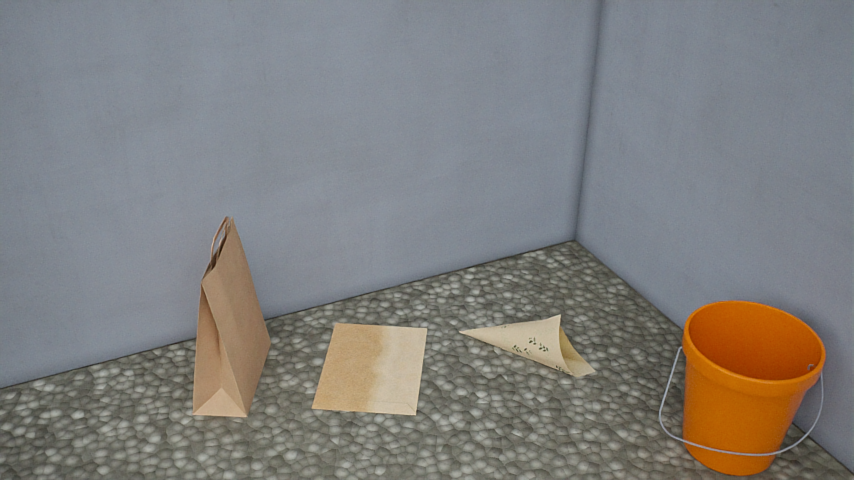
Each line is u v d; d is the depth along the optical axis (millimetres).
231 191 2036
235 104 1941
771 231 1888
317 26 1939
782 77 1771
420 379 2064
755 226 1927
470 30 2111
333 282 2284
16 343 1980
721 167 1981
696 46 1969
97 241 1950
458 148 2258
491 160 2322
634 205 2299
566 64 2282
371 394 2017
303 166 2087
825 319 1807
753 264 1957
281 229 2141
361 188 2186
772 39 1773
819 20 1662
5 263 1883
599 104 2340
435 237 2361
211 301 1810
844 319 1763
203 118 1924
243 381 1936
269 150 2029
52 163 1828
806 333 1793
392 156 2182
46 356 2027
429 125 2187
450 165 2272
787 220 1841
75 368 2074
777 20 1751
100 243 1956
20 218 1852
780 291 1902
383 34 2017
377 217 2248
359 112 2084
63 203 1877
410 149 2195
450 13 2067
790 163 1800
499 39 2158
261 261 2159
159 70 1834
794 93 1752
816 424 1892
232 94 1927
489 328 2180
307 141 2061
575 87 2330
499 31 2148
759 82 1828
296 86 1984
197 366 1892
